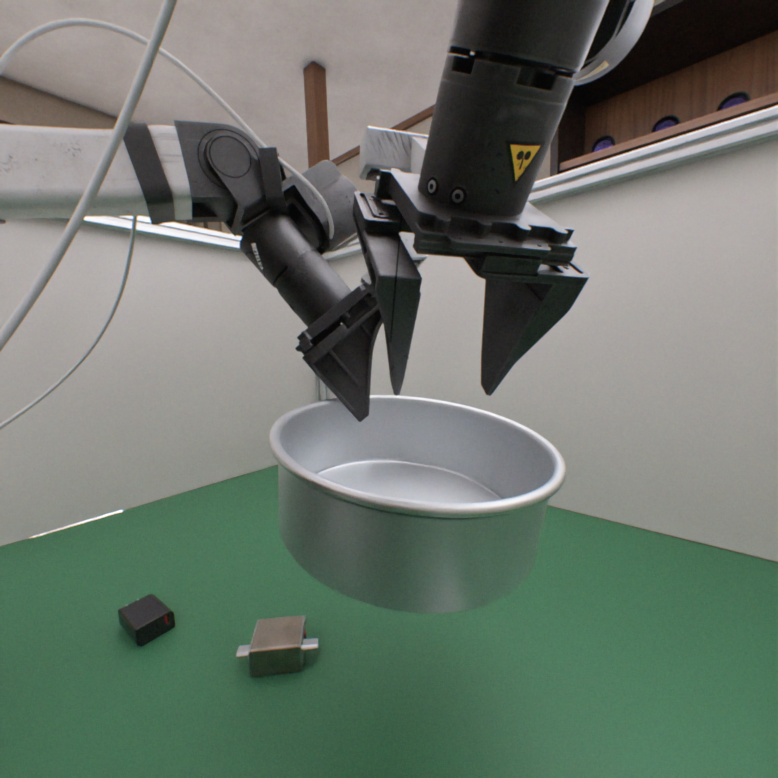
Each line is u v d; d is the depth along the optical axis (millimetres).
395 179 204
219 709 333
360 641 405
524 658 376
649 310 584
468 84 151
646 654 375
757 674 349
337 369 359
